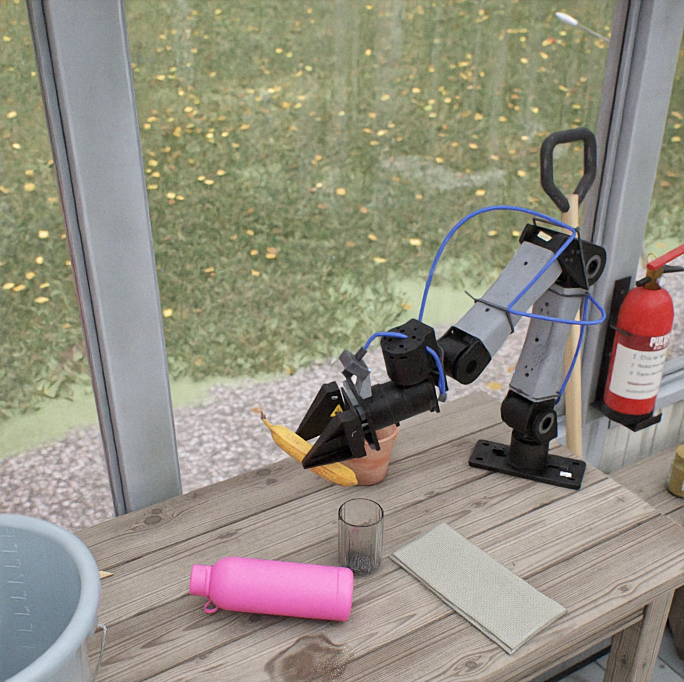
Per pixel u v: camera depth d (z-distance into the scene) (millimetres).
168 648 1171
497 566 1287
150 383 1359
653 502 1996
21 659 1075
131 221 1223
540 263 1252
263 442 3016
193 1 8071
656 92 1634
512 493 1442
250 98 6121
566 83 6693
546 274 1258
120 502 1470
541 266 1250
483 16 8138
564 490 1446
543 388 1384
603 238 1787
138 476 1427
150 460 1425
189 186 4972
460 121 5962
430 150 5552
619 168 1701
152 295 1292
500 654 1151
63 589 991
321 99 6217
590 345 1904
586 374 1940
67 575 970
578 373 1765
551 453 1536
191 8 7905
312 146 5441
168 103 5966
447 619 1206
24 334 3648
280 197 4868
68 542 952
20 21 7342
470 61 6961
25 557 1001
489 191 4990
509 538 1347
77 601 966
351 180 5144
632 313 1767
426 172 5241
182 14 7688
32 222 4526
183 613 1225
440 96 6280
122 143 1167
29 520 984
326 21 7721
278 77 6473
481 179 5174
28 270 4100
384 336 1179
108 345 1292
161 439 1417
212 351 3515
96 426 3121
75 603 975
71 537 957
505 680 1235
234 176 5142
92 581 898
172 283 3997
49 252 4272
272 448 2984
